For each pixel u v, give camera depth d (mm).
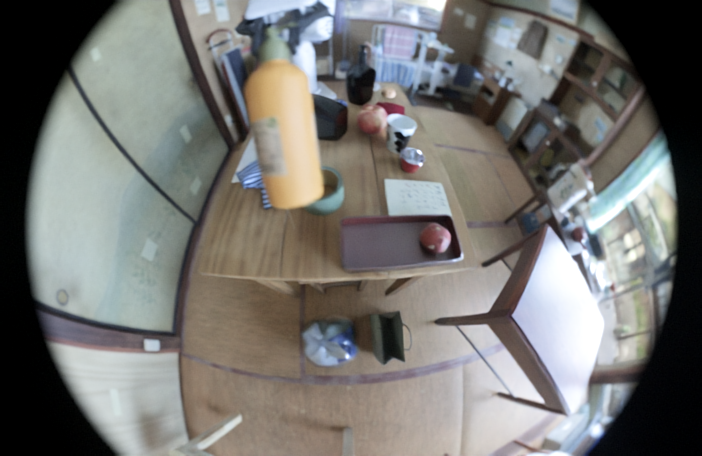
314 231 362
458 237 329
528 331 362
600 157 620
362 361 804
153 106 539
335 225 369
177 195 893
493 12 1086
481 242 1126
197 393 603
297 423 614
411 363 794
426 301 953
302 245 348
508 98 1517
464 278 1011
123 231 493
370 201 398
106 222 382
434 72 1782
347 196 403
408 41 1291
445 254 340
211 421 524
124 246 495
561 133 866
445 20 1547
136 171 555
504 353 765
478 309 916
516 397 490
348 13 1515
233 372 718
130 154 475
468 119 1956
